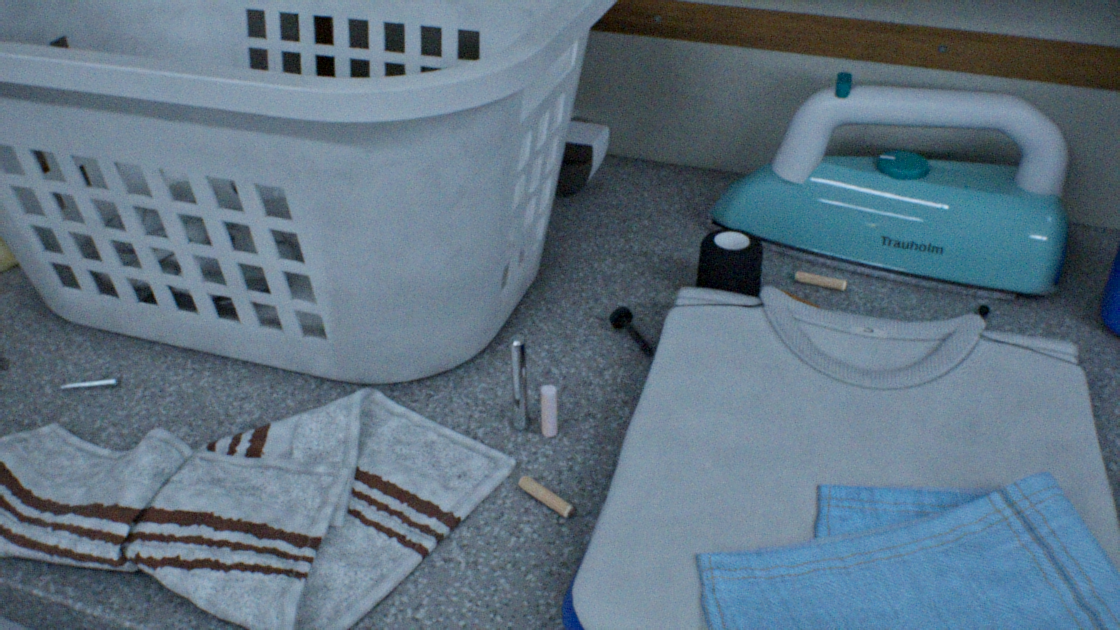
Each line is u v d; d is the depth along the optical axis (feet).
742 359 2.210
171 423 2.211
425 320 2.196
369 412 2.215
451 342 2.290
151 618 1.765
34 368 2.383
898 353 2.257
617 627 1.597
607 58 3.196
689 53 3.096
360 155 1.857
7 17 2.583
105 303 2.420
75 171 2.128
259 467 1.999
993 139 2.917
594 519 1.961
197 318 2.337
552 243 2.856
